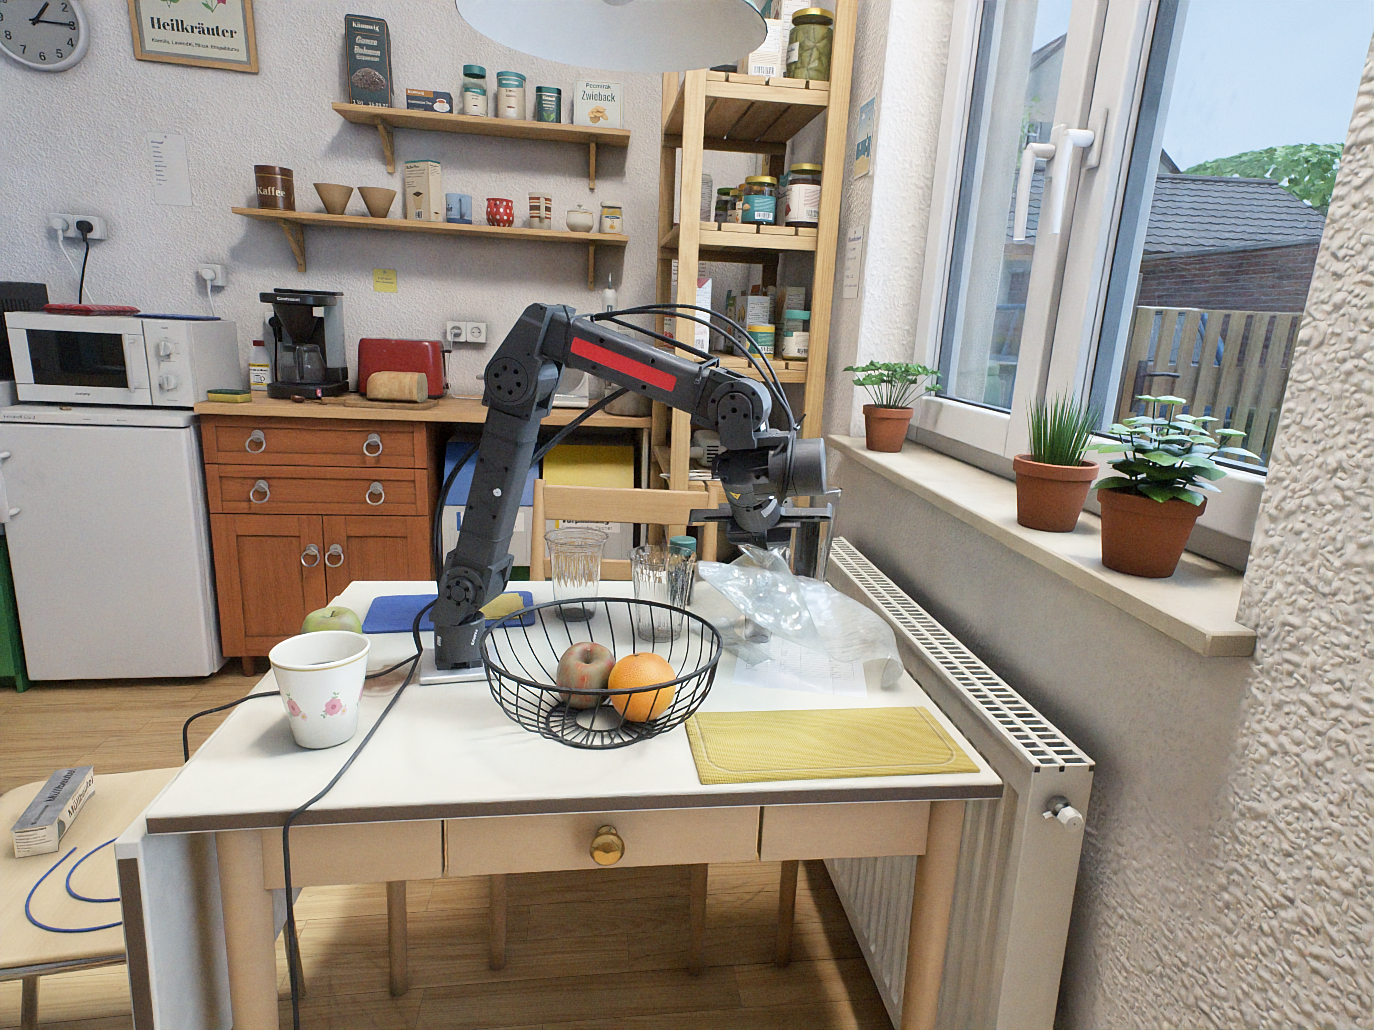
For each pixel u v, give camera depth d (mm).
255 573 2511
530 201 2684
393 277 2816
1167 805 818
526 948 1575
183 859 804
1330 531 647
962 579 1255
